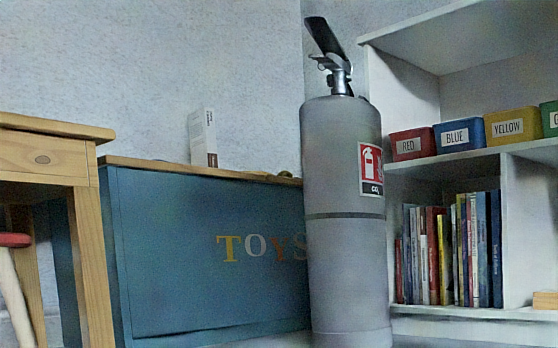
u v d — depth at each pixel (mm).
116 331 1192
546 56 1473
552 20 1293
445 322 1403
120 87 1505
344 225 1171
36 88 1334
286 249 1543
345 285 1185
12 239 906
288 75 2001
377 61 1443
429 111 1649
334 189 1159
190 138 1571
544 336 1244
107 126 1481
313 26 1105
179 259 1275
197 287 1316
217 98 1762
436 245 1429
